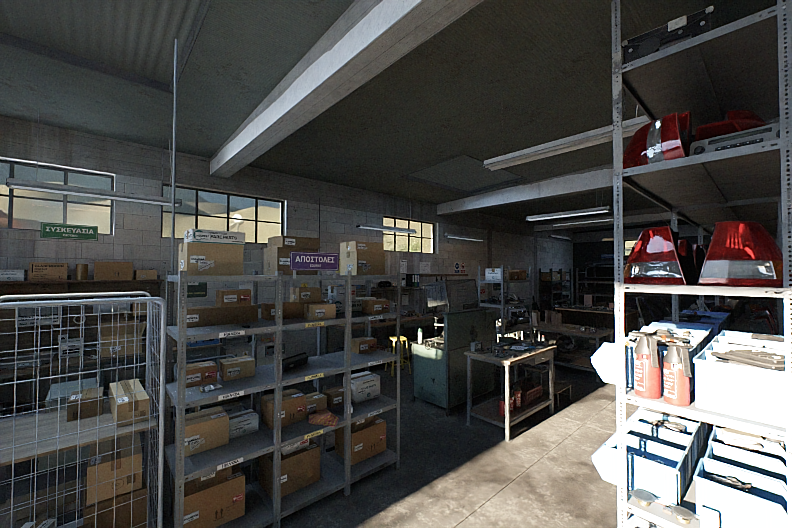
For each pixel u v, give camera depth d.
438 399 4.435
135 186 4.487
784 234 1.347
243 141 3.951
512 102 3.638
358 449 3.061
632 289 1.727
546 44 2.741
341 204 6.626
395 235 7.736
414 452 3.466
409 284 7.640
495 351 4.141
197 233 2.229
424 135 4.428
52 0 2.318
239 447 2.362
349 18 2.324
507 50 2.804
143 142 4.477
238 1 2.267
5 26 2.552
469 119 4.008
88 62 2.925
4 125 3.727
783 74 1.356
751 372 1.448
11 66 2.887
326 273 6.384
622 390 1.749
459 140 4.606
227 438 2.411
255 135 3.656
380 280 7.255
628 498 1.766
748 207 2.752
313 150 4.863
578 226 10.826
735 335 2.338
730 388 1.495
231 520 2.348
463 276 9.195
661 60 1.734
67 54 2.838
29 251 3.839
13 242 3.759
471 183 6.992
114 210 4.342
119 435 1.868
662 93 2.053
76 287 4.058
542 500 2.742
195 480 2.319
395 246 7.731
